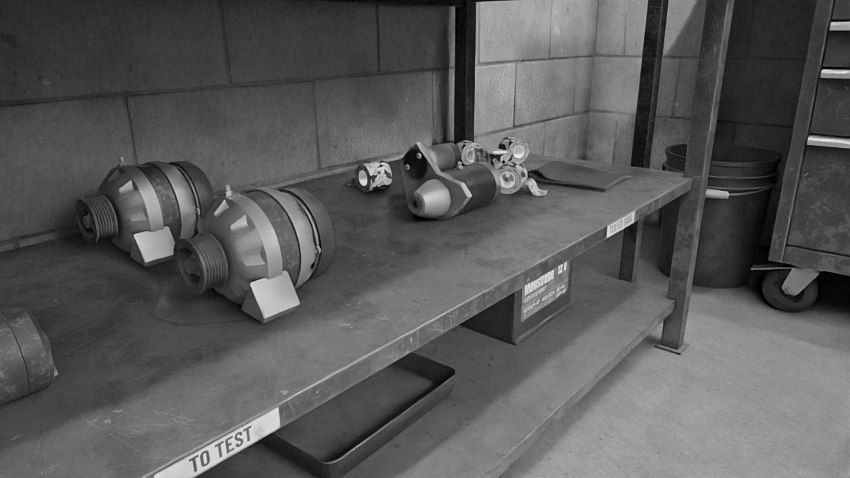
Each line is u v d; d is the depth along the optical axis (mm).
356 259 841
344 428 933
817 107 1376
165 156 1090
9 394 498
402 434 922
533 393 1023
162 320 668
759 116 1966
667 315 1343
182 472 455
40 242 963
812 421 1145
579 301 1367
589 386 1067
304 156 1330
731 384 1267
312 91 1313
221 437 476
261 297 641
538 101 2032
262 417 504
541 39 1966
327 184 1260
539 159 1478
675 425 1138
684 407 1192
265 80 1216
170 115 1082
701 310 1602
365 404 993
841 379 1280
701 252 1713
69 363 582
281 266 661
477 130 1801
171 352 600
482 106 1795
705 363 1348
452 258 840
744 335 1469
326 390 557
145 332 641
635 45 2162
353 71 1386
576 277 1500
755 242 1710
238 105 1181
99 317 677
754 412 1174
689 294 1371
